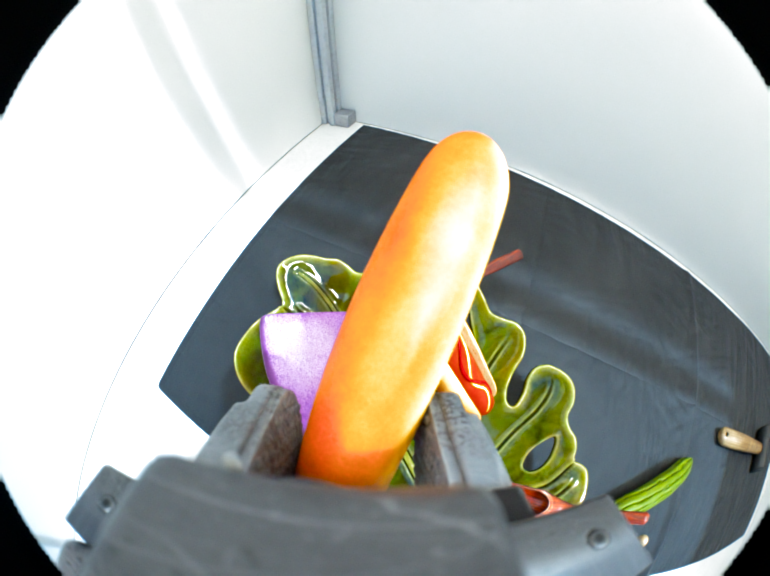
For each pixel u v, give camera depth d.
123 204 0.217
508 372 0.250
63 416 0.169
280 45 0.297
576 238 0.371
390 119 0.464
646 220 0.360
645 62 0.174
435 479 0.062
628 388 0.269
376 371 0.071
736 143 0.139
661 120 0.223
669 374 0.272
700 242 0.306
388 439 0.071
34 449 0.099
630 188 0.340
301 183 0.409
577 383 0.276
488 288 0.330
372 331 0.072
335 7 0.293
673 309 0.319
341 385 0.073
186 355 0.285
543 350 0.295
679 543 0.142
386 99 0.430
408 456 0.236
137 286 0.276
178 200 0.293
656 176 0.293
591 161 0.349
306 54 0.352
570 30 0.204
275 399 0.076
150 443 0.232
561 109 0.310
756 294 0.246
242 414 0.066
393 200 0.391
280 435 0.072
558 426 0.213
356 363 0.072
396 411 0.071
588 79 0.250
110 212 0.203
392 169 0.423
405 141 0.460
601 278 0.340
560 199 0.408
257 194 0.402
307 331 0.203
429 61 0.340
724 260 0.283
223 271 0.339
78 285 0.186
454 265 0.072
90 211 0.176
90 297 0.207
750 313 0.280
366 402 0.070
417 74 0.367
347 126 0.480
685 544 0.135
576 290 0.331
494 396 0.250
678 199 0.290
